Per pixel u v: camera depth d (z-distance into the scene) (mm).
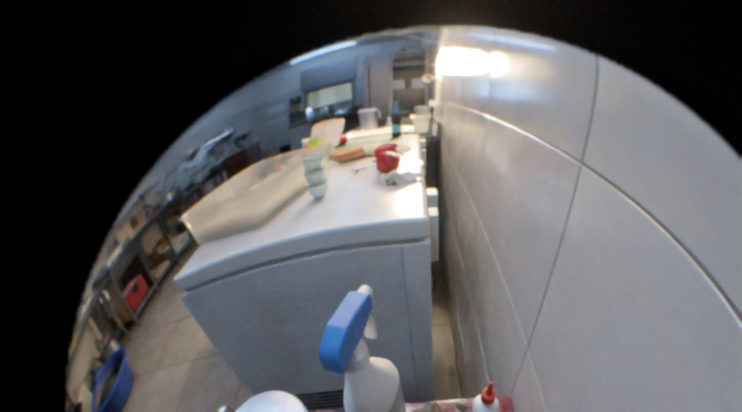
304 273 616
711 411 127
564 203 256
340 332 249
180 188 1733
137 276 1637
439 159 1440
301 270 607
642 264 169
